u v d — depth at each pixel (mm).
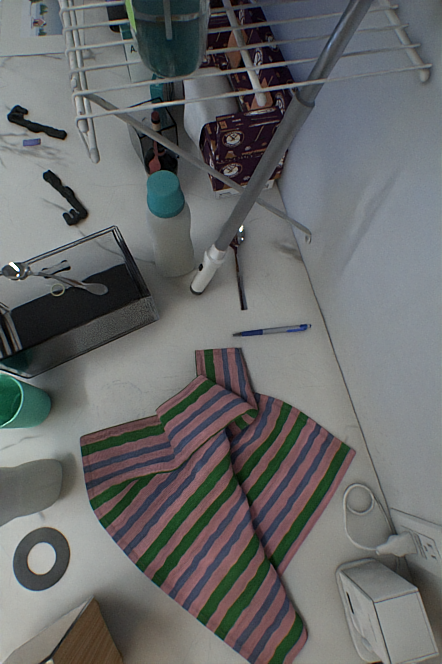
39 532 486
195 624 460
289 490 508
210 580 470
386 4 307
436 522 403
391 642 372
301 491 508
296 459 521
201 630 458
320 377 564
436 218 311
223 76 606
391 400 443
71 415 537
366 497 511
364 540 494
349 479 518
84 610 410
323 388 559
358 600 415
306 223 585
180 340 577
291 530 492
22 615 458
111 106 291
